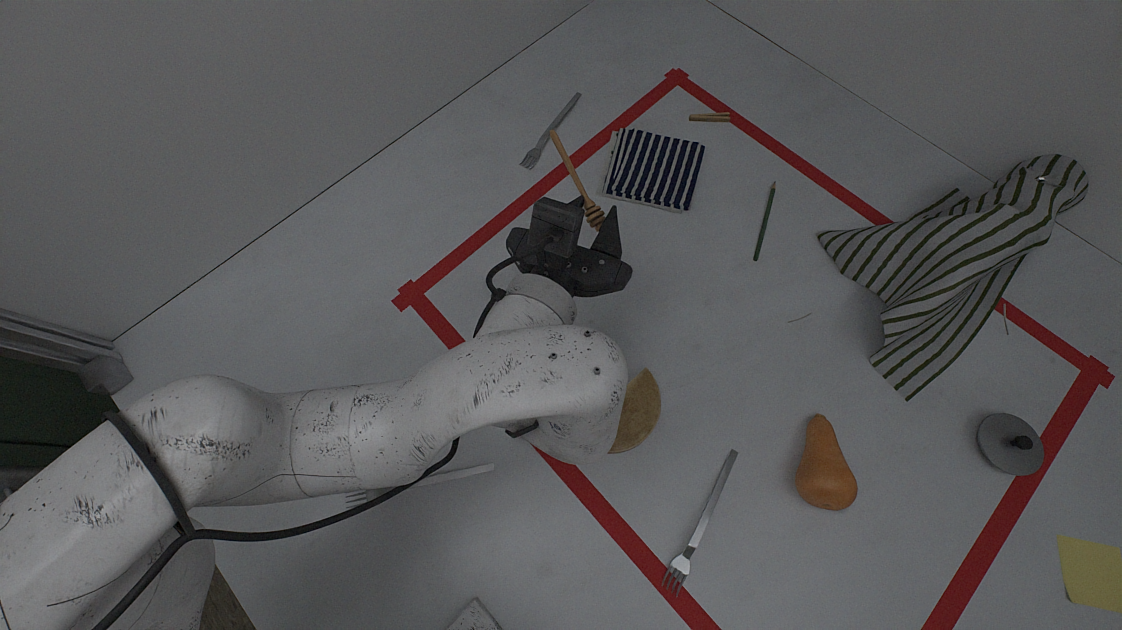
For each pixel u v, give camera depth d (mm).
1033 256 727
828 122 823
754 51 885
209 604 1245
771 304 702
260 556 587
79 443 273
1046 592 566
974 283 601
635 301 705
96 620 269
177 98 538
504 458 626
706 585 571
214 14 509
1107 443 627
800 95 846
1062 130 665
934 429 635
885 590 568
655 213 760
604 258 483
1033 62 639
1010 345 676
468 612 551
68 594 243
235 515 604
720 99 844
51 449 893
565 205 407
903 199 766
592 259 481
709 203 766
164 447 267
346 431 335
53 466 266
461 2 721
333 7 592
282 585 575
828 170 787
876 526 593
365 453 334
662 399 653
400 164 799
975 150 764
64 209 533
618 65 875
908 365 666
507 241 500
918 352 670
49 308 595
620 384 323
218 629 1225
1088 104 627
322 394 358
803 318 694
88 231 566
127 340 690
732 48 888
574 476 617
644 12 924
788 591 568
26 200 502
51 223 533
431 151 808
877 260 672
